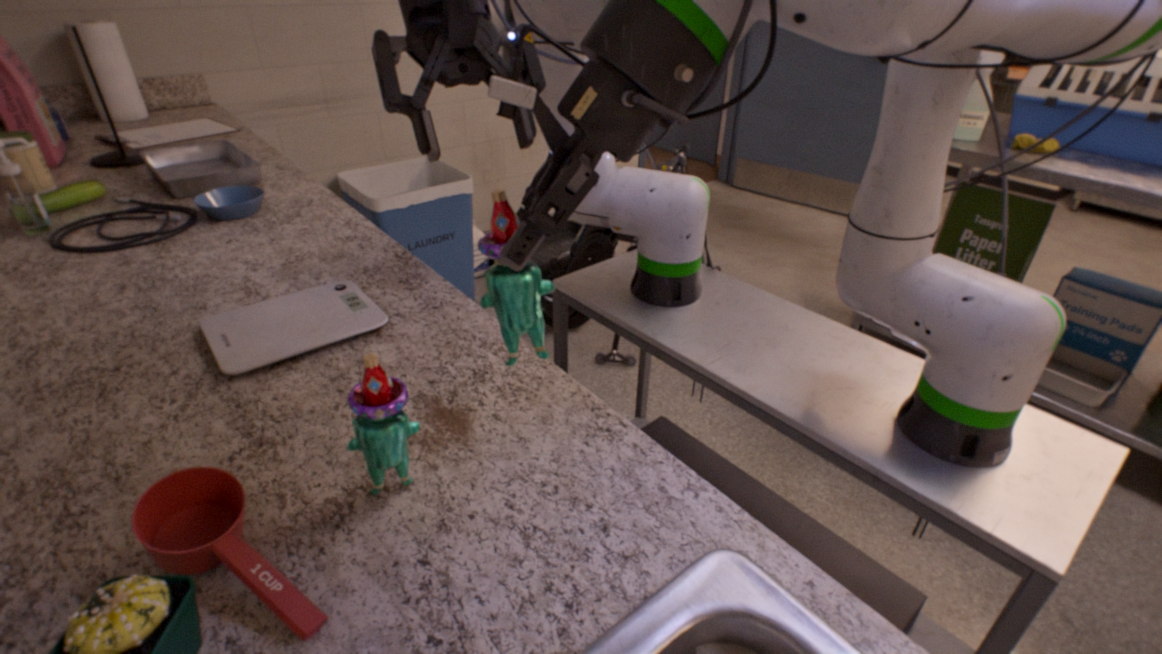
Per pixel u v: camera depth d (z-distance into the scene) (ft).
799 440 3.097
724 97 14.526
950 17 1.193
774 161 13.089
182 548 1.747
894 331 2.934
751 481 4.689
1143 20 1.636
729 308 4.046
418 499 1.976
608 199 3.896
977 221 7.412
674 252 3.867
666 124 1.688
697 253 3.947
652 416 6.946
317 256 3.543
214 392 2.435
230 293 3.140
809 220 12.335
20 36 5.848
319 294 3.029
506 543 1.835
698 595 1.686
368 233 3.848
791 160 12.832
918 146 2.583
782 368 3.459
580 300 4.167
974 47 2.001
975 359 2.600
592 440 2.234
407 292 3.186
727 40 1.465
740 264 10.480
